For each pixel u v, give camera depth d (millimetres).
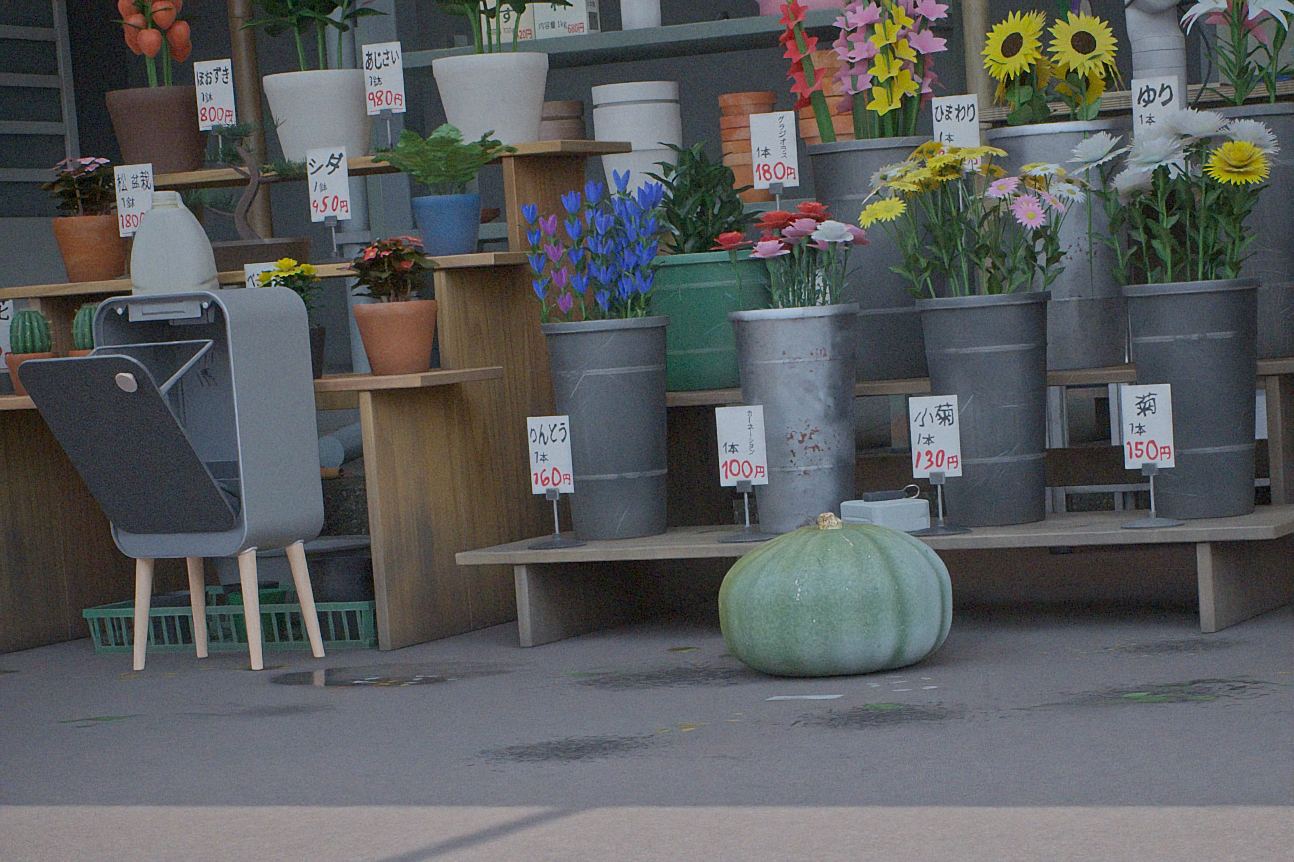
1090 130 5022
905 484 5446
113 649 5272
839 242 4900
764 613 4261
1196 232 4679
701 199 5367
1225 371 4630
